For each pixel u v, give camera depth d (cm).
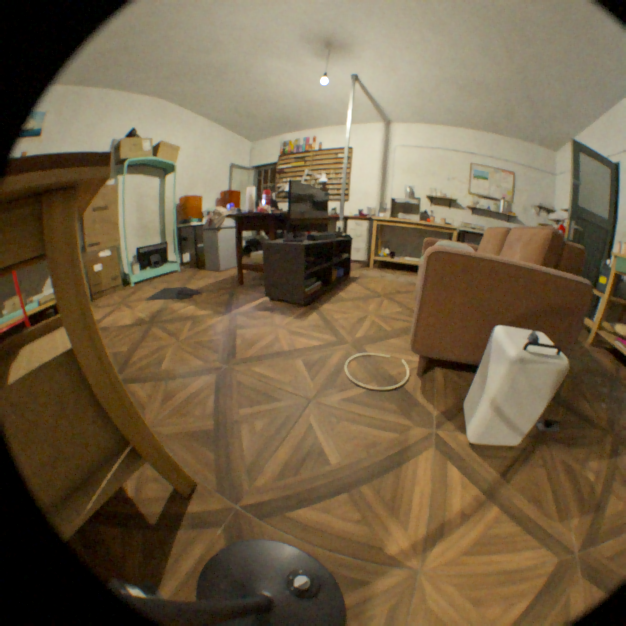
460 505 39.0
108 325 94.1
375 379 92.9
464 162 283.7
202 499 32.3
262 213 150.3
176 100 158.3
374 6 70.4
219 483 38.7
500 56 97.3
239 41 94.7
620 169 98.0
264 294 186.1
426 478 48.7
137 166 161.3
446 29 85.5
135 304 134.7
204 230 243.4
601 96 68.5
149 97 119.9
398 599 16.6
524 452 51.9
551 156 227.2
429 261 74.2
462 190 301.4
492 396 51.4
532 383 44.9
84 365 14.8
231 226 261.7
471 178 289.1
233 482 40.5
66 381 12.7
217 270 260.4
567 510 26.4
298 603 13.7
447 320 77.9
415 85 185.7
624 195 102.9
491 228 152.5
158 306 137.9
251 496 38.2
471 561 23.0
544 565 14.5
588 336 141.4
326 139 327.7
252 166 382.2
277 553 24.5
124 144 110.8
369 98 227.8
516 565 18.0
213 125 255.5
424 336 82.9
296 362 99.4
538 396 45.4
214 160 293.2
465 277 71.0
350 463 53.6
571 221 143.9
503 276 66.8
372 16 83.2
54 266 9.4
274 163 377.1
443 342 81.3
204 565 15.7
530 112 164.0
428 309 79.1
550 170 237.5
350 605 15.4
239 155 345.4
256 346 107.8
